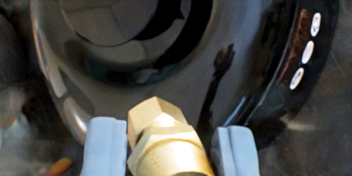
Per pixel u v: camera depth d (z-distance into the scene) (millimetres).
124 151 175
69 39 344
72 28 315
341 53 424
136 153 175
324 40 390
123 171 164
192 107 316
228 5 305
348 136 424
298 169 439
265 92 326
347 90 423
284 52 322
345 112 424
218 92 312
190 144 170
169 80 319
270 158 447
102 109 335
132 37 301
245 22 304
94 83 336
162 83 320
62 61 344
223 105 315
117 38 304
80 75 340
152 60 325
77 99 342
